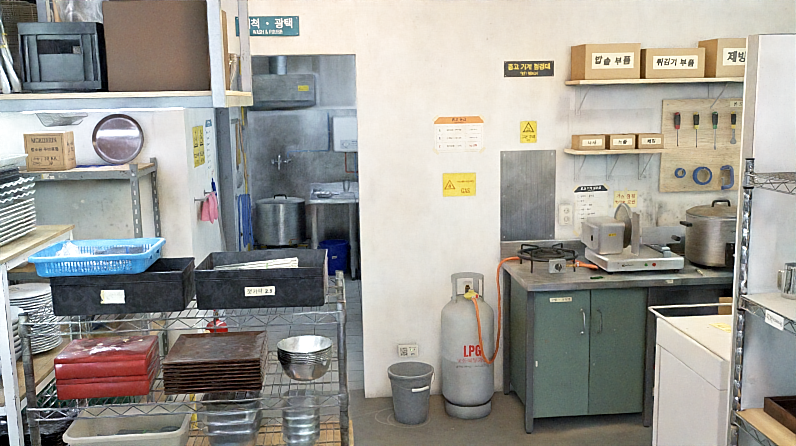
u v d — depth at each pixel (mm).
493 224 4724
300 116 8213
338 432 2541
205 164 5454
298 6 4425
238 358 2176
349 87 8208
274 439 2498
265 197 8320
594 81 4351
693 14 4618
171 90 1921
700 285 4224
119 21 1890
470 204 4692
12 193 2451
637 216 4243
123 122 4437
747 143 2240
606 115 4673
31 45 1881
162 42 1901
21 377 2377
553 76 4609
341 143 7961
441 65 4545
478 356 4406
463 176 4657
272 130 8212
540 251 4447
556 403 4282
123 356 2159
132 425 2409
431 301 4769
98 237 4542
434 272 4742
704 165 4754
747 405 2330
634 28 4602
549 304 4186
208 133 5620
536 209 4726
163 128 4473
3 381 2173
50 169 4052
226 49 2151
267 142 8228
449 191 4665
